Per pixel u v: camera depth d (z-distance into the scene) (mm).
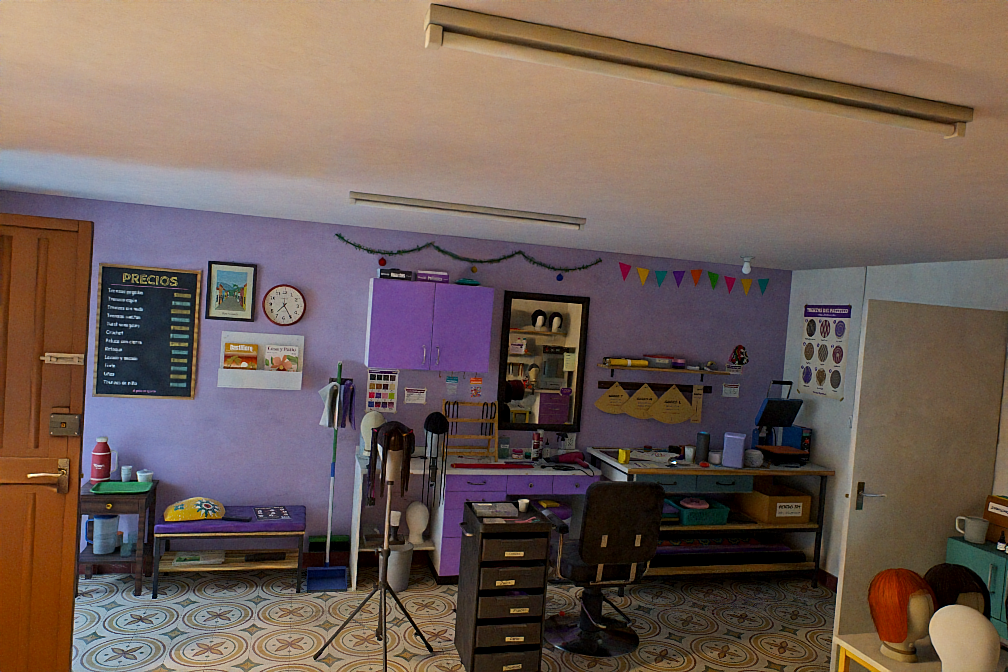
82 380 3036
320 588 4527
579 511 5213
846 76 1408
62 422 3017
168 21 1378
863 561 3802
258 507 4656
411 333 4697
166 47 1528
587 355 5345
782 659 4017
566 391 5294
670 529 4835
